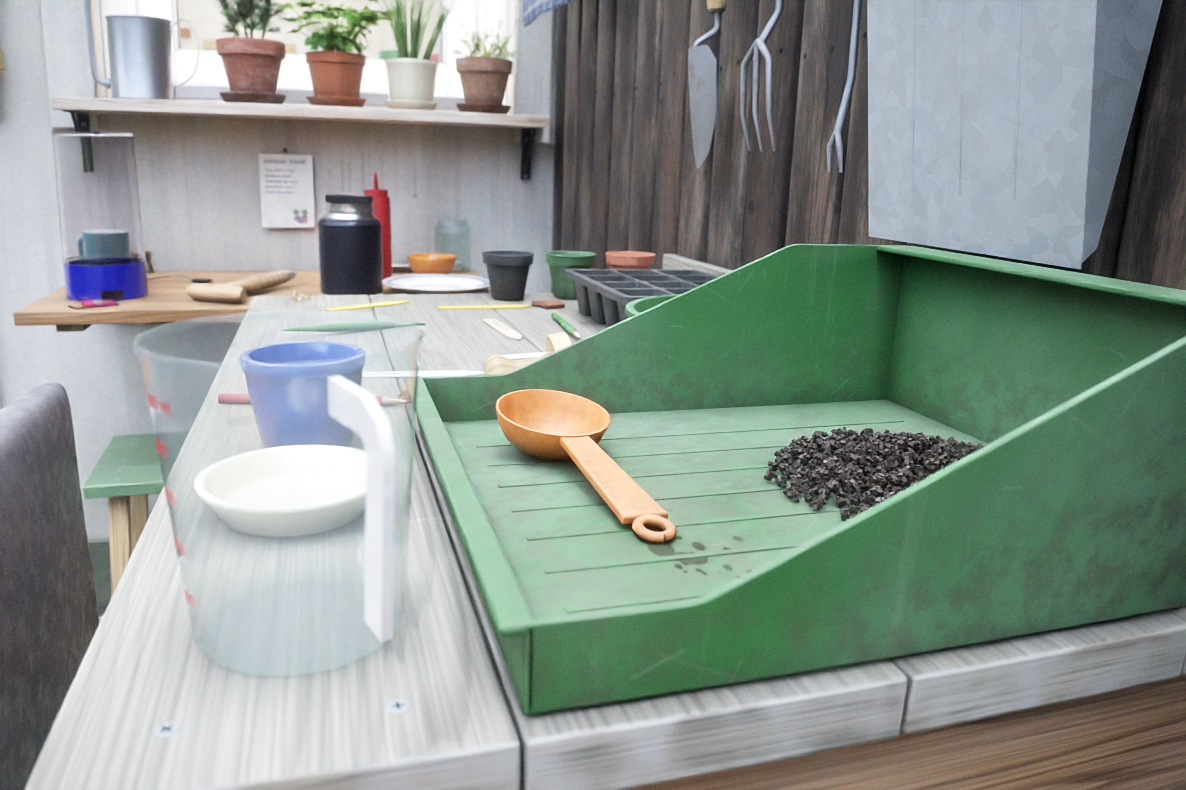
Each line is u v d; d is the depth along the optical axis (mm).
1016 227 579
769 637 299
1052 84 529
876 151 714
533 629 271
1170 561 352
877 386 679
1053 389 523
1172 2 505
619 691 287
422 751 263
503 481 479
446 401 581
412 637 326
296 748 261
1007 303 557
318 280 1701
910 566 310
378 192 1672
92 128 1649
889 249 632
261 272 1783
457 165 1881
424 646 320
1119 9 493
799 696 299
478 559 314
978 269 581
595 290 939
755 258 1029
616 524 427
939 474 305
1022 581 329
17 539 759
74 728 264
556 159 1878
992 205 597
